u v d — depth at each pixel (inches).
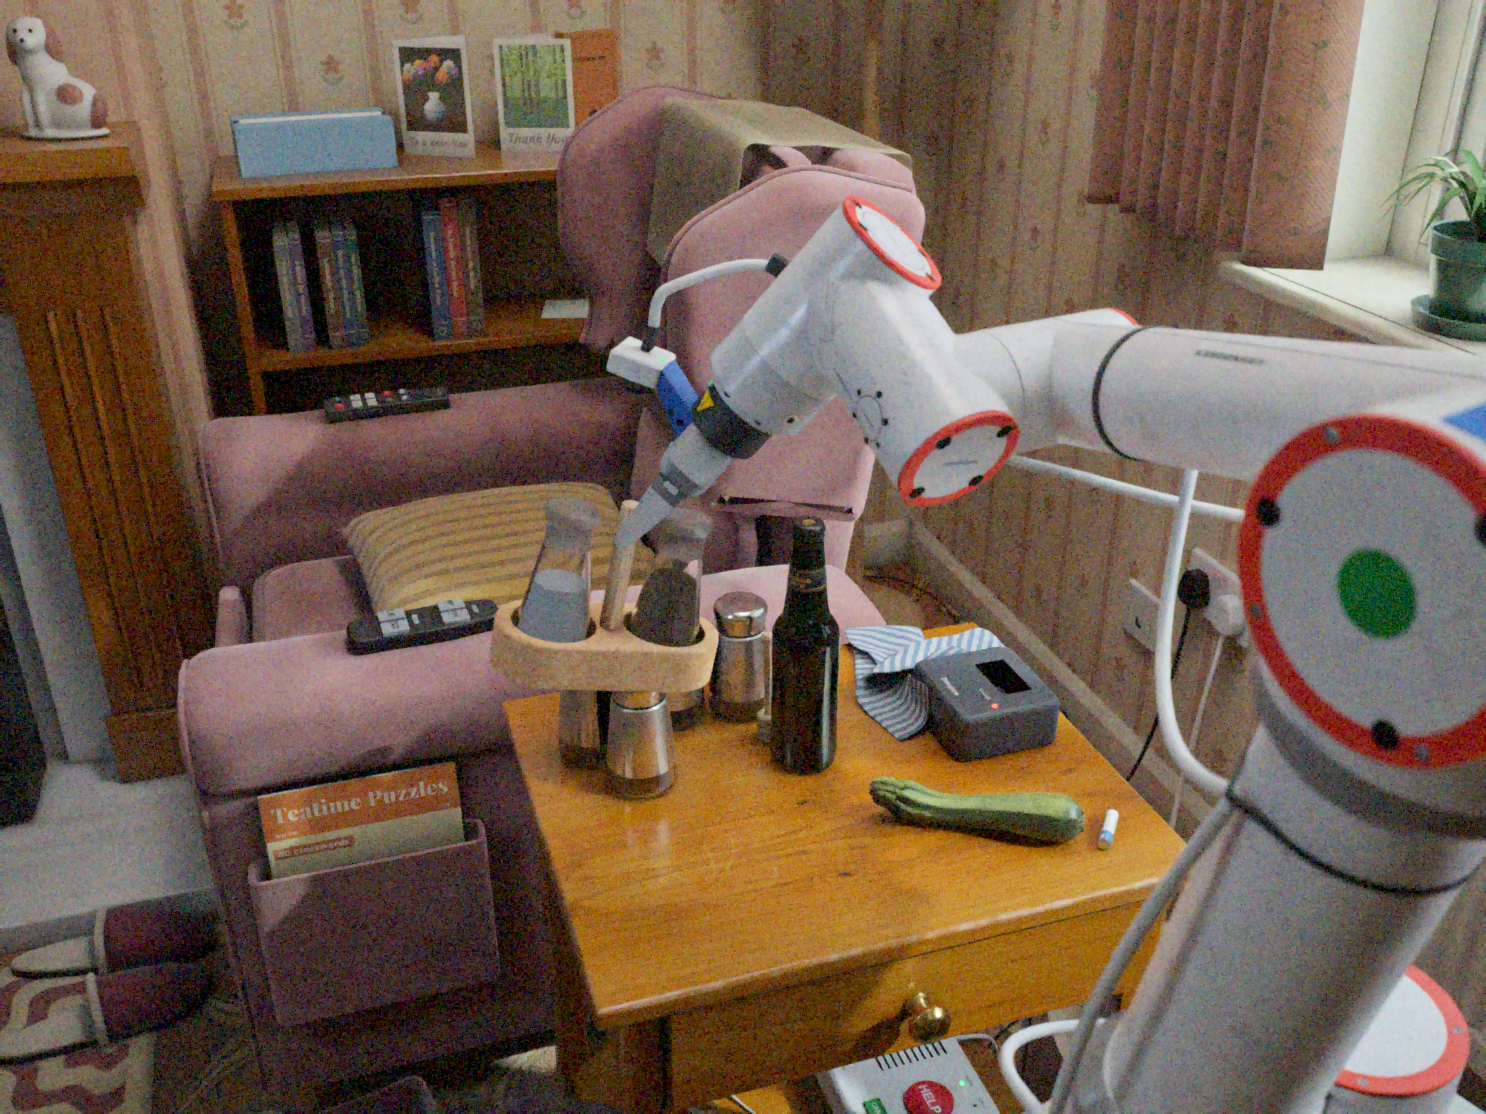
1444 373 23.68
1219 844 22.05
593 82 86.30
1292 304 64.79
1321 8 57.01
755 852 43.37
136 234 74.64
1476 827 18.24
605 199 71.86
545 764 47.59
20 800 79.32
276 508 74.35
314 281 89.71
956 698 48.15
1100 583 87.22
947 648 50.89
